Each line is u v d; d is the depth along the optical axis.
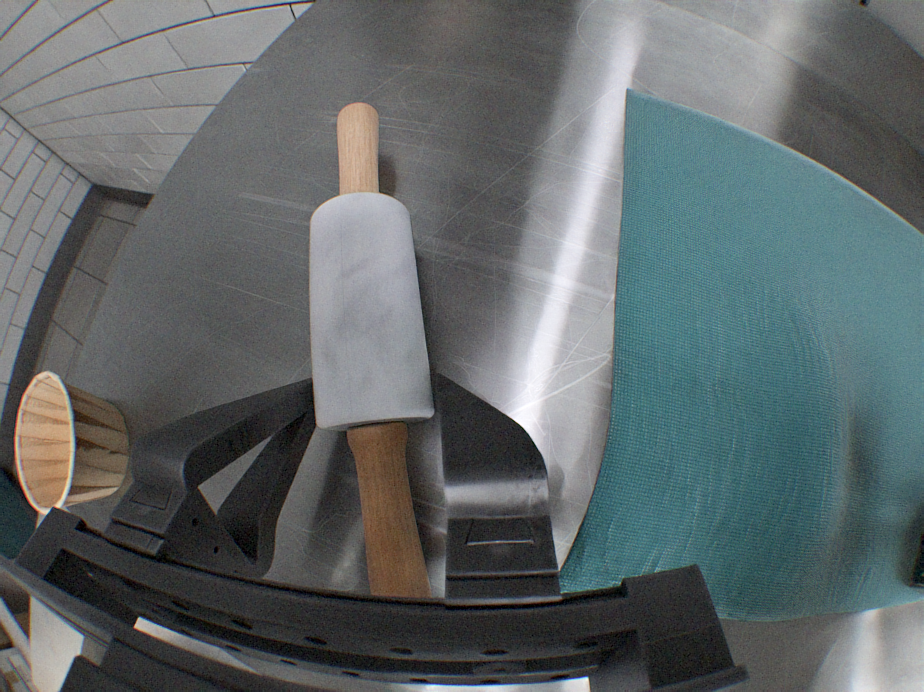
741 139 0.178
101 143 0.856
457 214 0.176
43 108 0.656
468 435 0.083
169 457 0.070
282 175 0.192
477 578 0.058
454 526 0.066
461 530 0.065
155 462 0.070
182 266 0.183
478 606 0.054
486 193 0.178
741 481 0.132
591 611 0.051
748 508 0.127
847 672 0.092
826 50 0.172
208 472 0.078
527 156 0.182
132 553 0.055
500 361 0.157
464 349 0.159
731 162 0.174
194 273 0.181
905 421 0.127
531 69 0.201
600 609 0.051
